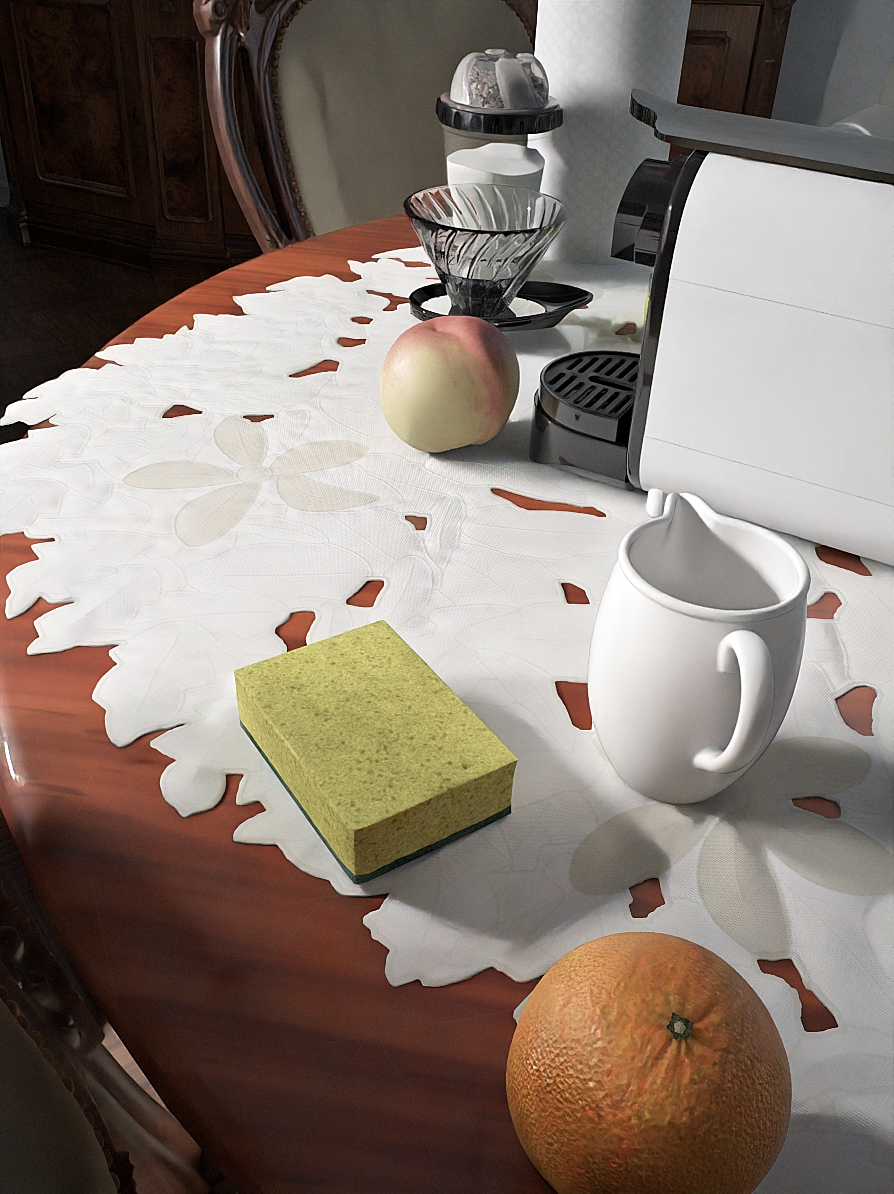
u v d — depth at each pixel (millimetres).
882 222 467
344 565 552
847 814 424
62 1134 403
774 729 397
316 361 754
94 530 570
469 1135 316
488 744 406
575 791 430
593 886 391
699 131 508
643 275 925
